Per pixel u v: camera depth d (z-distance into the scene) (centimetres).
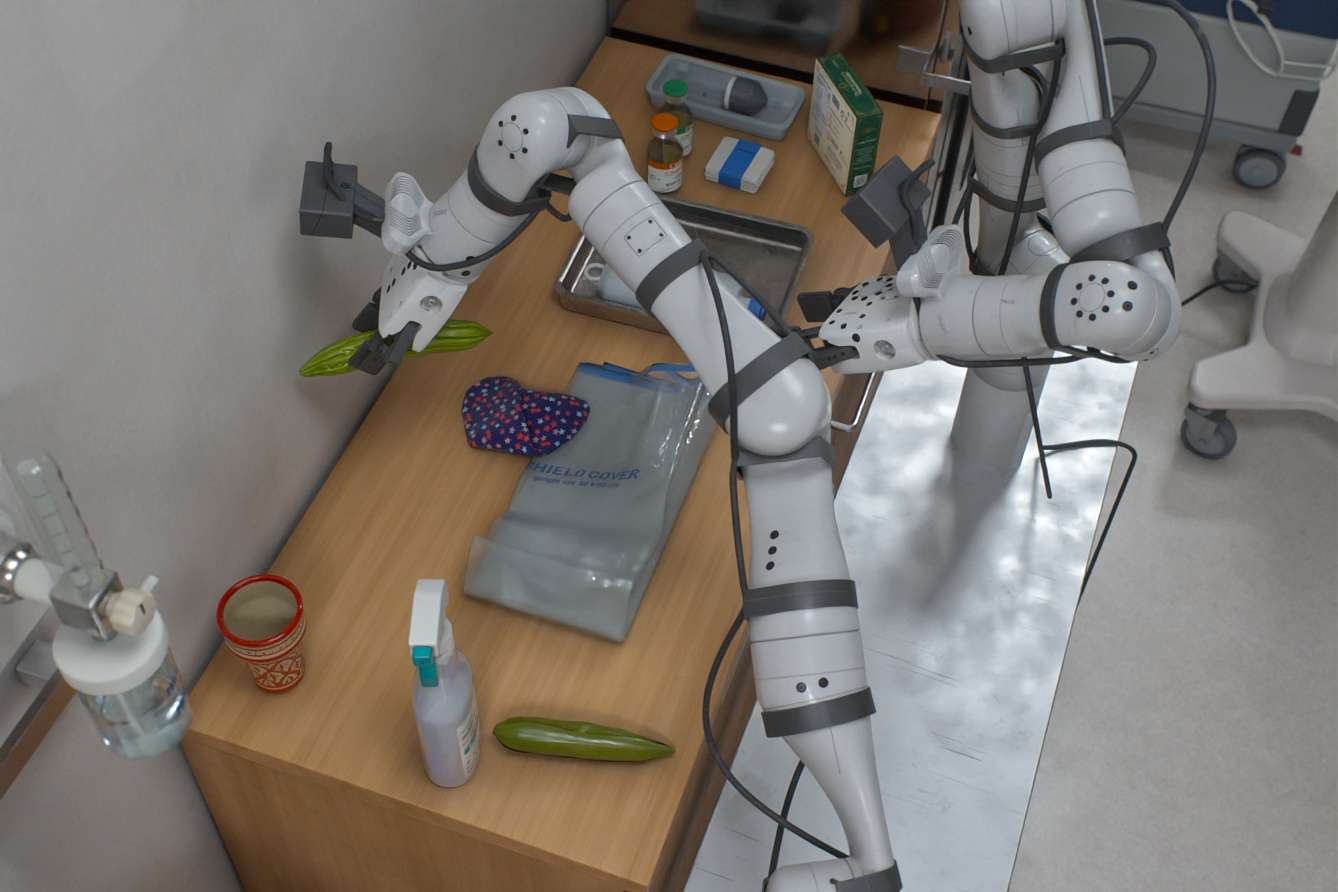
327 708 155.4
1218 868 243.1
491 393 180.8
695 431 179.3
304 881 175.4
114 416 130.5
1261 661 266.9
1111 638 269.1
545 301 192.1
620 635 161.5
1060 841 245.1
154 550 143.1
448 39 175.0
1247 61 318.7
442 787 150.2
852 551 184.1
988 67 139.5
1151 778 252.4
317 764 151.5
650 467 175.8
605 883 147.4
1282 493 290.1
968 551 184.4
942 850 160.4
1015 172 152.5
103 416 129.0
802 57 219.2
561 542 168.9
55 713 126.1
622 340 188.2
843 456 220.7
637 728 154.6
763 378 125.7
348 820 157.6
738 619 128.2
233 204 139.6
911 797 164.1
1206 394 282.6
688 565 167.3
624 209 131.2
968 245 168.9
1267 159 336.8
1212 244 332.5
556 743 149.7
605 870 145.2
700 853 159.6
